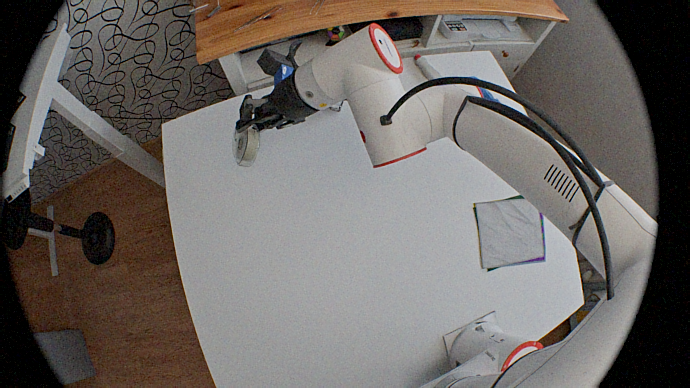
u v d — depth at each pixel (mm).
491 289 633
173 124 736
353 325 617
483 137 306
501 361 401
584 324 119
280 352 599
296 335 610
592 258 179
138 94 1211
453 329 611
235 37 664
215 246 657
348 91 380
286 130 729
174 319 1374
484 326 566
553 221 230
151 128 1521
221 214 676
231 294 630
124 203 1531
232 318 616
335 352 601
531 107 181
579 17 884
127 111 1281
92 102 1070
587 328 111
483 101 291
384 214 679
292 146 718
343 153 714
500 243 657
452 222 675
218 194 687
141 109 1326
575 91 1176
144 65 1058
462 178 702
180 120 738
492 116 301
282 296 632
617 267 145
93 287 1389
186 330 1362
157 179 1379
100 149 1444
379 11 690
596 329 101
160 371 1285
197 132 728
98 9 645
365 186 695
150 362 1295
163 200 1539
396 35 877
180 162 708
